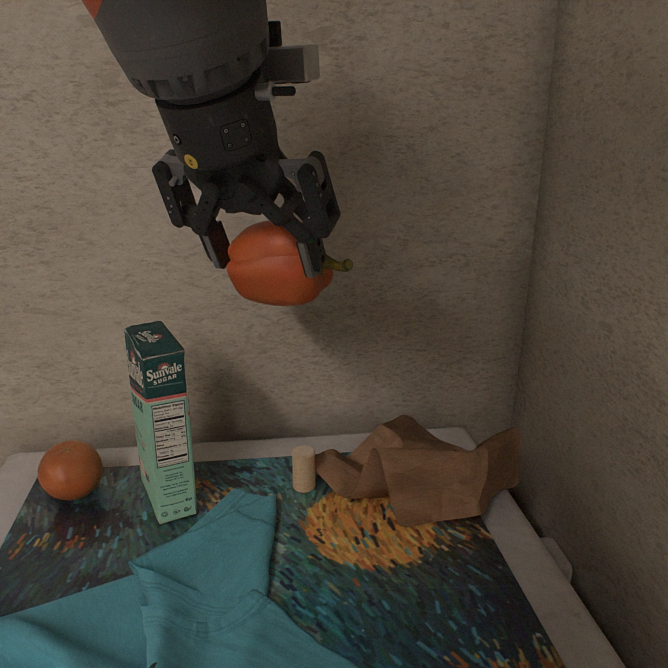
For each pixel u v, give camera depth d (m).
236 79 0.378
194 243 0.695
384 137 0.682
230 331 0.738
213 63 0.361
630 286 0.557
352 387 0.786
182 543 0.557
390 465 0.587
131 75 0.376
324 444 0.741
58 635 0.446
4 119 0.624
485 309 0.772
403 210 0.714
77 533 0.578
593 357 0.625
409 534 0.583
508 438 0.651
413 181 0.704
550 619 0.487
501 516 0.612
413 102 0.673
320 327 0.751
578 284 0.648
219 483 0.659
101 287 0.699
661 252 0.511
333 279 0.732
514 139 0.702
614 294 0.583
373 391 0.792
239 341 0.744
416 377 0.793
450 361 0.791
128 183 0.663
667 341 0.509
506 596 0.508
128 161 0.655
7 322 0.698
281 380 0.769
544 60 0.675
